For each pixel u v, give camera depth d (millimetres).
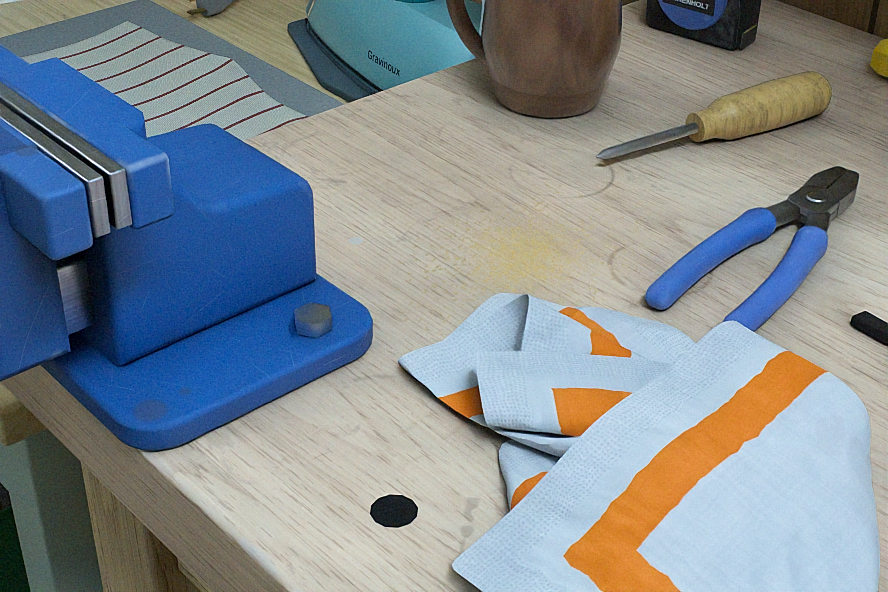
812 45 915
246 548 510
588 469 500
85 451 608
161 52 1174
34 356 543
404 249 687
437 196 733
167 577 748
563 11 767
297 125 802
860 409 520
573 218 716
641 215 720
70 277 558
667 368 583
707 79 866
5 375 537
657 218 717
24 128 518
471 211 720
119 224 501
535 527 495
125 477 580
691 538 475
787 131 806
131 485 578
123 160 498
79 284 562
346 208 721
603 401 548
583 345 586
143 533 724
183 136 629
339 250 685
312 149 777
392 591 490
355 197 731
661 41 916
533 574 480
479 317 620
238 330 601
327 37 1178
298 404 580
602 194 738
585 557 481
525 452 548
